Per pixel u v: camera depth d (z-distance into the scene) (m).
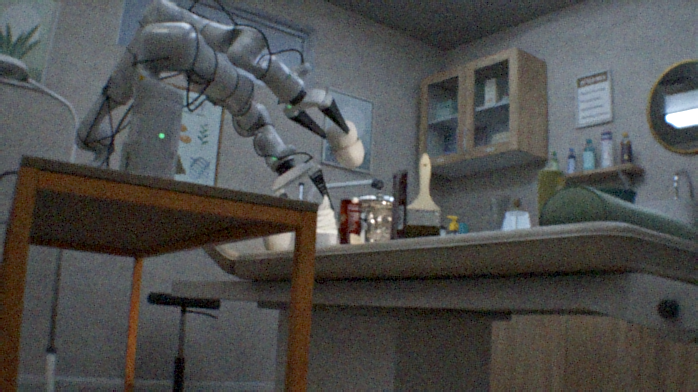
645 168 3.133
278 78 1.572
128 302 2.906
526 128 3.538
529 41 3.891
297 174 1.808
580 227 0.940
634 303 0.898
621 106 3.300
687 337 0.848
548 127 3.681
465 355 1.613
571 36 3.634
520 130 3.499
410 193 4.124
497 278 1.124
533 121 3.591
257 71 1.541
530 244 1.007
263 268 1.655
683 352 2.283
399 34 4.231
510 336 2.982
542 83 3.700
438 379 1.544
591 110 3.448
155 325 2.976
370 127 3.966
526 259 1.008
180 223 1.260
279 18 3.666
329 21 3.865
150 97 1.073
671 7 3.114
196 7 3.420
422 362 1.516
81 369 2.720
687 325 0.824
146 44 1.094
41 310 2.642
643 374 2.403
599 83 3.428
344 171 3.807
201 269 3.165
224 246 1.872
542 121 3.649
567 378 2.688
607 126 3.356
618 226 0.917
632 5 3.315
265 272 1.644
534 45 3.854
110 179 0.848
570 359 2.695
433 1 3.772
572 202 1.033
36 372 2.588
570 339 2.715
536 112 3.621
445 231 3.908
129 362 1.946
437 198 4.274
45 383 2.378
